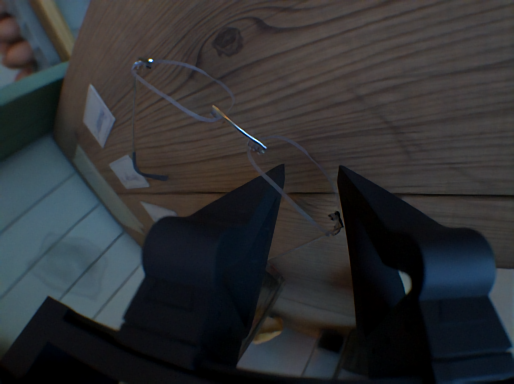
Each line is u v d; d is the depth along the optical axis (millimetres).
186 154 165
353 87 78
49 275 397
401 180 94
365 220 68
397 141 83
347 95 82
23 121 242
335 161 107
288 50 80
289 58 82
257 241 86
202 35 91
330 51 73
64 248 434
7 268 318
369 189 75
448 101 62
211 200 194
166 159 185
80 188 471
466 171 73
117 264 555
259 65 91
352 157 100
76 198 463
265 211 79
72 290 441
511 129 53
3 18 181
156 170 210
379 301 66
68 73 174
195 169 173
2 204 317
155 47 107
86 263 480
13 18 185
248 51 88
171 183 212
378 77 71
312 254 174
